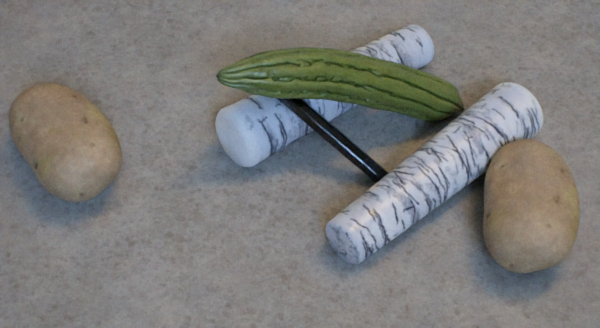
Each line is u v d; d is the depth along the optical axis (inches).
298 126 27.48
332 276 25.45
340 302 24.93
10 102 29.32
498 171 26.02
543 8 32.81
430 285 25.34
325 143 28.53
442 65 30.85
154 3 32.49
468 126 26.83
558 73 30.73
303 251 25.96
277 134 27.08
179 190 27.23
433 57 31.08
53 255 25.68
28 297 24.80
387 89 27.16
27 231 26.17
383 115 29.34
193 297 24.92
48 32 31.42
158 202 26.93
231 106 27.06
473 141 26.59
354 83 26.68
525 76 30.61
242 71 25.37
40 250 25.77
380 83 26.95
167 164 27.85
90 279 25.21
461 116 27.34
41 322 24.33
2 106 29.20
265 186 27.40
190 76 30.24
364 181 27.61
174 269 25.48
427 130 28.97
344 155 27.18
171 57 30.78
